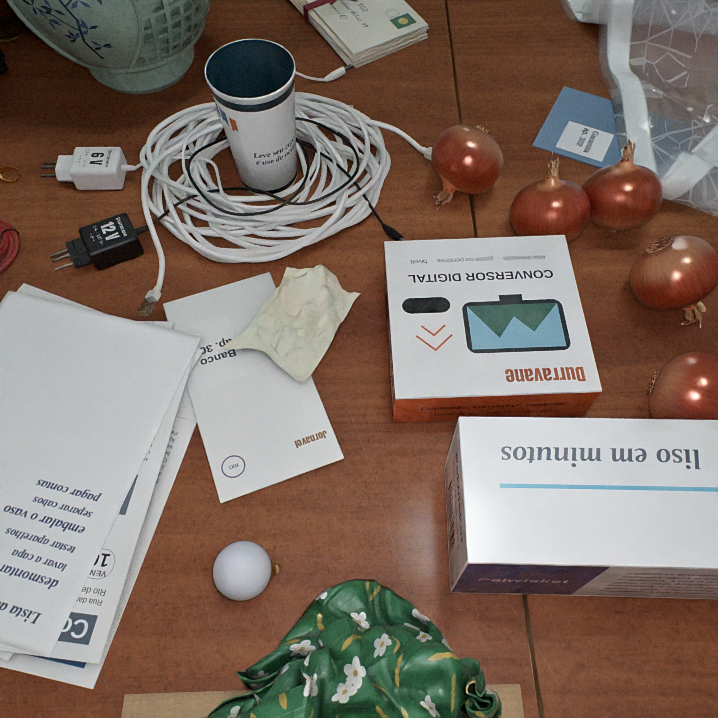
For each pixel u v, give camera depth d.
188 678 0.516
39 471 0.589
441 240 0.656
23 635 0.524
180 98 0.836
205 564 0.557
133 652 0.525
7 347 0.653
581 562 0.451
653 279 0.630
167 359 0.643
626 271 0.703
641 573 0.469
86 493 0.579
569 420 0.502
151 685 0.514
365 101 0.832
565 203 0.660
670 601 0.542
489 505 0.470
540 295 0.624
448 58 0.871
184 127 0.811
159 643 0.528
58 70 0.860
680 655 0.523
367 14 0.884
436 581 0.550
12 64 0.865
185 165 0.780
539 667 0.519
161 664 0.521
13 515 0.571
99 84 0.848
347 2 0.896
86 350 0.650
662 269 0.624
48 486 0.582
